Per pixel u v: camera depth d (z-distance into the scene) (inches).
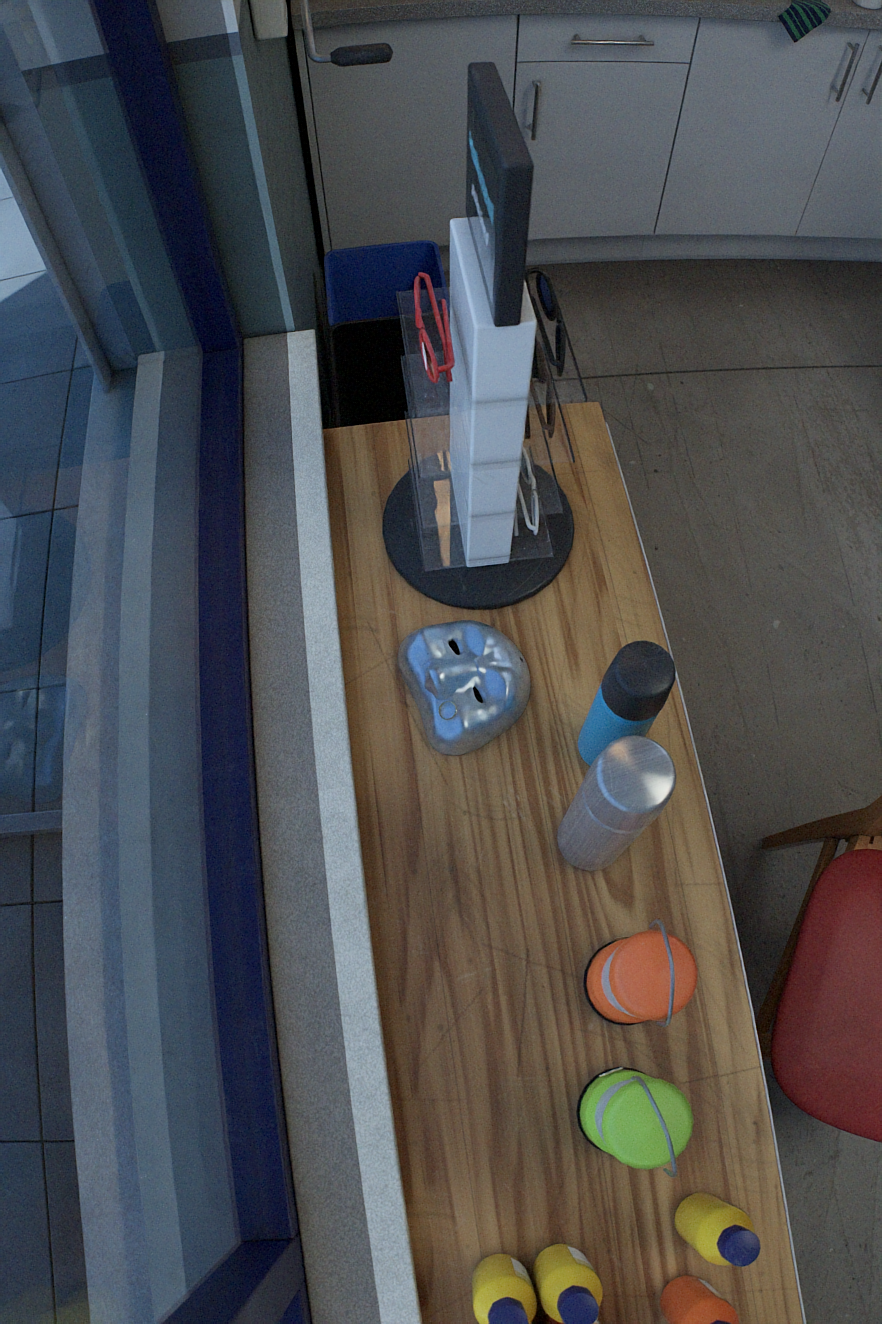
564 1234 31.58
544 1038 35.13
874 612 77.29
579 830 33.45
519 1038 35.14
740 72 70.94
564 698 41.62
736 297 94.64
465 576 43.63
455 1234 31.63
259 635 40.28
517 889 37.85
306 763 37.72
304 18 36.18
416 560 44.08
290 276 48.78
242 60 32.31
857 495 82.89
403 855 38.48
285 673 39.49
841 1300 52.90
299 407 45.99
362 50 36.34
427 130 75.10
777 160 81.22
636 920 37.23
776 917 65.80
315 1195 30.24
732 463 84.21
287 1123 31.46
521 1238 31.54
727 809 69.60
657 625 43.25
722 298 94.48
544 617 43.42
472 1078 34.44
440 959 36.57
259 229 41.37
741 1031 35.07
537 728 40.99
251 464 44.39
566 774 40.05
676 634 76.23
